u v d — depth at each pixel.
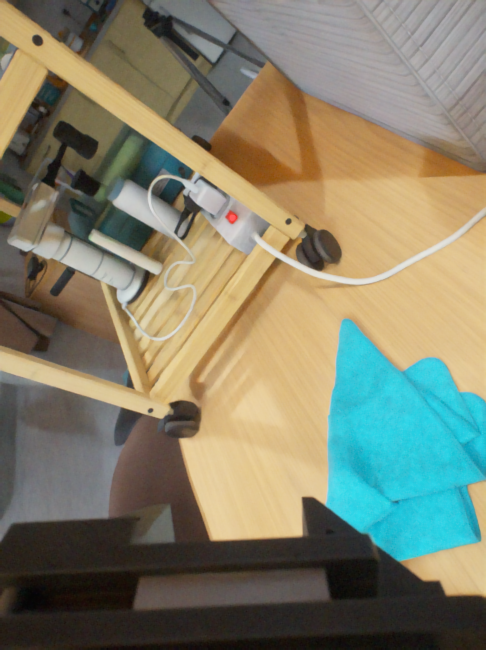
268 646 0.090
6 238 2.983
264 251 0.616
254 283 0.635
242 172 0.927
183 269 0.787
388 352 0.533
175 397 0.805
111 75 3.976
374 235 0.614
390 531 0.448
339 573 0.106
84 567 0.106
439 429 0.442
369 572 0.106
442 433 0.438
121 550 0.110
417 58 0.415
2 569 0.107
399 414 0.475
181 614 0.094
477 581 0.389
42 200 0.774
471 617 0.090
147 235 0.922
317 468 0.543
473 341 0.467
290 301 0.684
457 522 0.403
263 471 0.601
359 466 0.474
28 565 0.108
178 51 2.299
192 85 4.297
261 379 0.667
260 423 0.636
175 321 0.742
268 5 0.546
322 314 0.628
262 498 0.585
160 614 0.094
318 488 0.532
